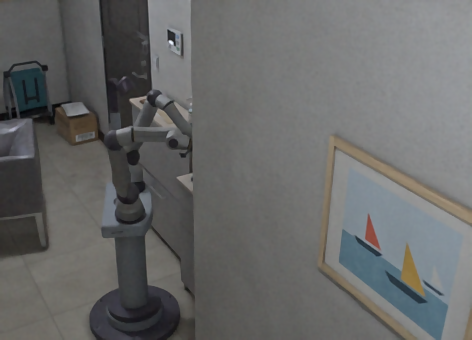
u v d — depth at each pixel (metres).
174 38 4.052
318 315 2.011
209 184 2.506
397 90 1.482
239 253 2.409
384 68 1.504
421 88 1.416
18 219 4.714
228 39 2.119
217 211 2.497
